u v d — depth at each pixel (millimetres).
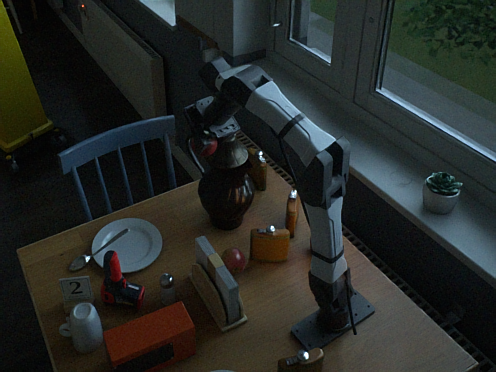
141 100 2929
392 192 1426
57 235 1499
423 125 1495
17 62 2818
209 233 1471
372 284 1298
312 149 1021
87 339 1168
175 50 2557
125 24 3034
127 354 1079
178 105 2716
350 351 1155
